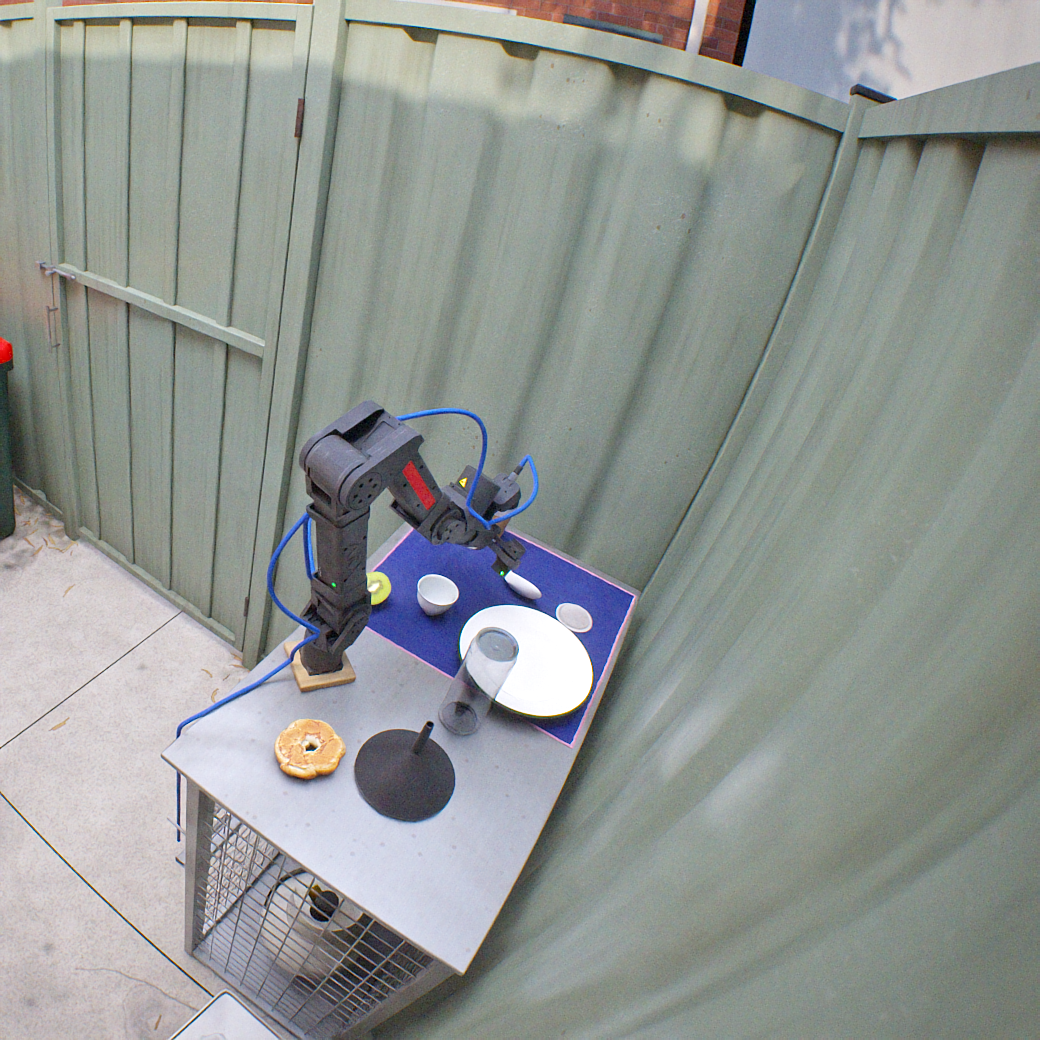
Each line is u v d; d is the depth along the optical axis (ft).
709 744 1.489
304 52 3.824
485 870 2.330
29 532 8.734
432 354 4.314
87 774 5.953
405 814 2.506
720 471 3.247
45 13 5.073
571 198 3.302
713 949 0.901
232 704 2.966
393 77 3.637
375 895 2.245
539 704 2.940
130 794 5.829
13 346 7.827
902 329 1.270
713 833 1.113
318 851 2.394
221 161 4.725
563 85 3.047
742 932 0.844
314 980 4.415
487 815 2.541
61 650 7.175
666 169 2.899
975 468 0.693
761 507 2.257
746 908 0.850
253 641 6.895
